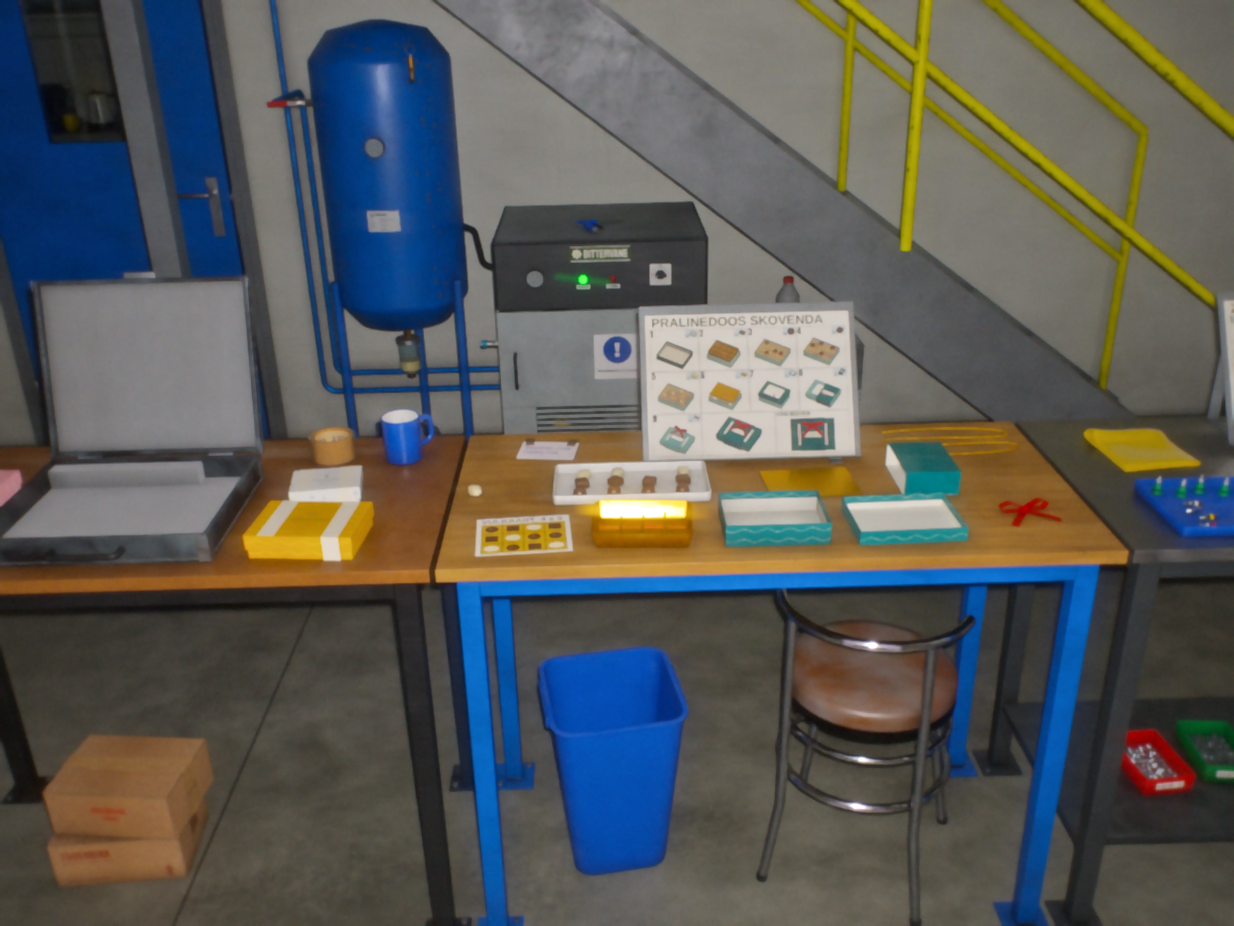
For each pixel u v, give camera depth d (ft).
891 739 7.203
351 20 13.615
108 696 10.293
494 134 14.194
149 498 7.164
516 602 11.656
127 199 14.407
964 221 14.755
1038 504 6.879
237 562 6.420
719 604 11.535
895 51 13.872
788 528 6.418
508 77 13.917
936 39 13.823
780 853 8.310
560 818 8.700
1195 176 14.567
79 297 7.263
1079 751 8.287
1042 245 14.905
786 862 8.227
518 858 8.320
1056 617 11.175
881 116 14.188
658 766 7.724
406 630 6.566
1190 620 11.074
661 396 7.551
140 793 7.888
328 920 7.817
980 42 13.846
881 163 14.428
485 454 7.760
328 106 12.123
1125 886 7.947
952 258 14.956
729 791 8.941
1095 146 14.388
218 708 10.090
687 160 11.003
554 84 10.690
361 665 10.664
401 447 7.551
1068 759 8.207
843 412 7.547
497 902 7.447
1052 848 8.299
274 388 15.498
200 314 7.292
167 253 10.466
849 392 7.560
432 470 7.533
